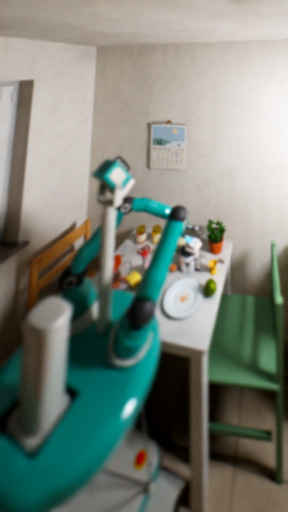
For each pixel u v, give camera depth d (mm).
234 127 1660
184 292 1193
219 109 1699
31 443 628
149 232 1640
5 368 782
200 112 1725
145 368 778
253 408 1170
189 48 1811
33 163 1428
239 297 1389
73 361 794
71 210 1668
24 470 581
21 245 1313
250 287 1502
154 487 888
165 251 931
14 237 1337
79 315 903
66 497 563
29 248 1381
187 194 1662
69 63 1714
